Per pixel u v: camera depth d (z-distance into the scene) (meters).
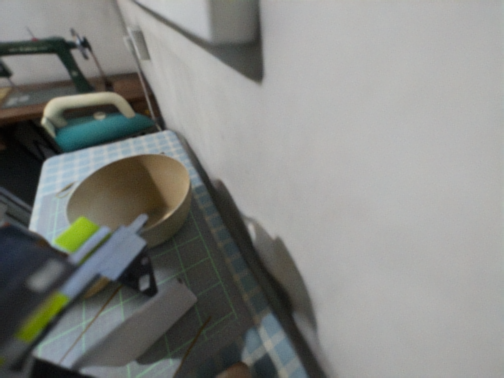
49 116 0.501
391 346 0.135
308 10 0.099
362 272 0.134
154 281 0.212
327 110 0.111
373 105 0.088
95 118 0.561
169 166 0.371
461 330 0.090
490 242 0.070
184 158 0.536
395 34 0.072
